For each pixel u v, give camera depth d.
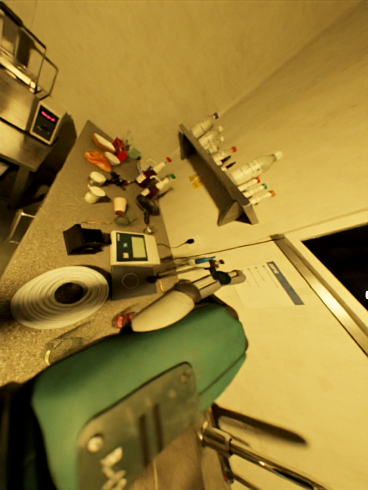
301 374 0.400
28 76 0.651
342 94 0.590
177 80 0.864
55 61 0.734
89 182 0.605
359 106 0.537
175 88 0.896
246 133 0.852
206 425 0.408
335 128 0.562
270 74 0.893
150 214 0.833
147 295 0.516
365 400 0.328
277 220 0.577
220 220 0.693
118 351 0.054
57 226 0.403
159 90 0.894
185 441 0.382
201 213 0.852
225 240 0.691
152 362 0.053
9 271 0.282
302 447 0.358
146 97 0.916
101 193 0.521
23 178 0.808
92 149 0.777
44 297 0.262
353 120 0.534
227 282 0.108
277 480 0.364
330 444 0.336
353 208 0.451
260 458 0.320
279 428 0.391
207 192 0.882
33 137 0.844
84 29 0.661
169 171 1.273
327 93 0.630
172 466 0.378
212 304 0.087
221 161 0.774
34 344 0.256
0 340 0.232
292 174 0.603
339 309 0.391
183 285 0.097
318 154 0.568
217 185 0.850
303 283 0.463
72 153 0.629
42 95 0.727
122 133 1.092
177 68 0.818
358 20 0.659
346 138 0.528
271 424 0.402
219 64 0.827
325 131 0.581
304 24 0.738
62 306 0.277
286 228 0.548
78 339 0.306
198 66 0.822
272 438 0.393
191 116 1.052
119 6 0.622
